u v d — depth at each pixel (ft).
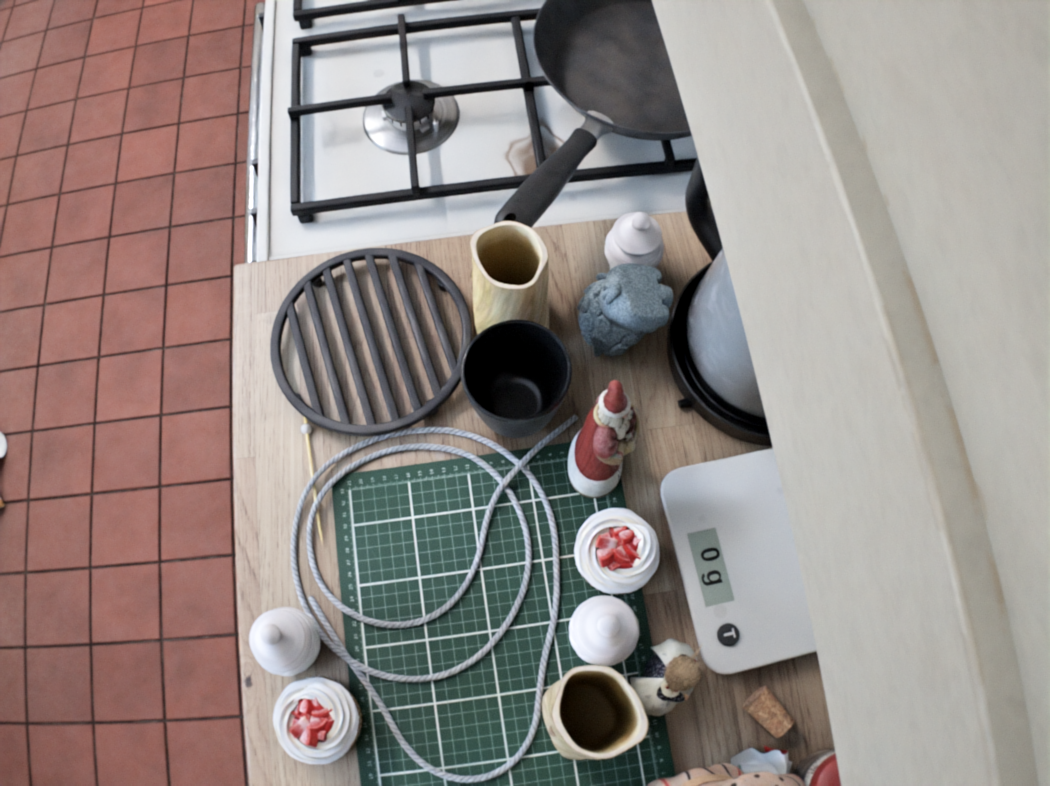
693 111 0.746
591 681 2.056
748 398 2.257
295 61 2.953
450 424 2.434
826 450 0.541
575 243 2.655
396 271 2.557
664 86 2.813
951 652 0.392
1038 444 0.347
